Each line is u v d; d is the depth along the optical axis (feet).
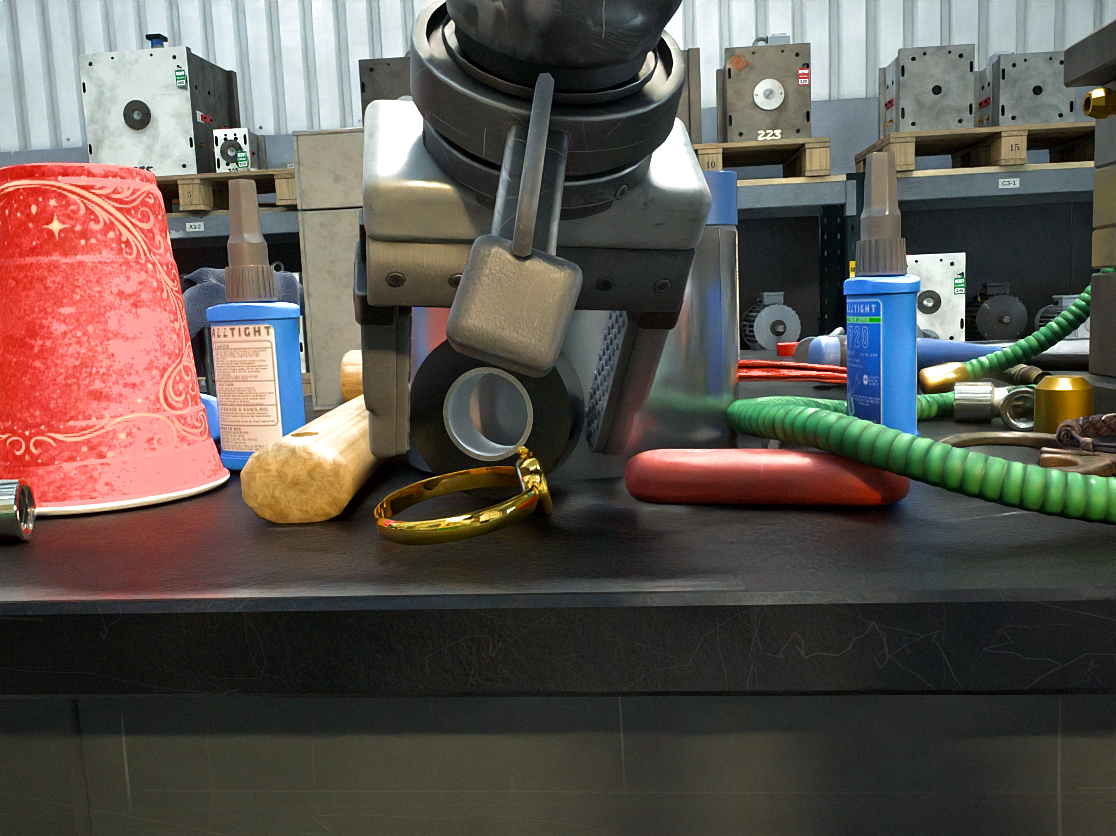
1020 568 0.640
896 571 0.645
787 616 0.608
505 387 1.009
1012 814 0.745
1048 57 12.213
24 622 0.656
